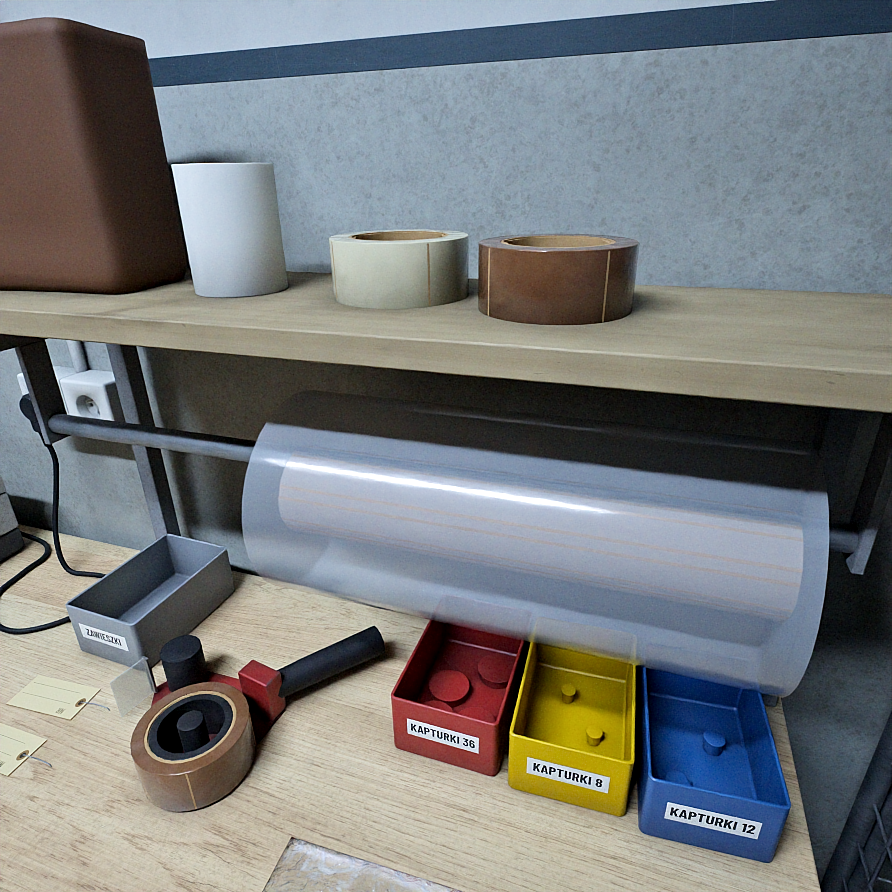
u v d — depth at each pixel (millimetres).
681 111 485
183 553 825
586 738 592
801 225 490
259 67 581
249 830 519
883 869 722
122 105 499
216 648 719
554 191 540
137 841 512
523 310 398
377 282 444
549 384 614
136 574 781
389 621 757
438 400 663
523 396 629
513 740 522
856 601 601
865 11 426
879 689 631
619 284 396
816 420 545
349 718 624
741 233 506
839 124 456
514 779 542
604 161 517
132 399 749
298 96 580
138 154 520
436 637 680
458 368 370
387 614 769
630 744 518
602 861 491
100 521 945
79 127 467
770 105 465
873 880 584
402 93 548
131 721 625
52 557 897
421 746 574
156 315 444
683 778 535
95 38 467
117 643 680
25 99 469
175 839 513
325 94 571
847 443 500
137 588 786
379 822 523
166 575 832
